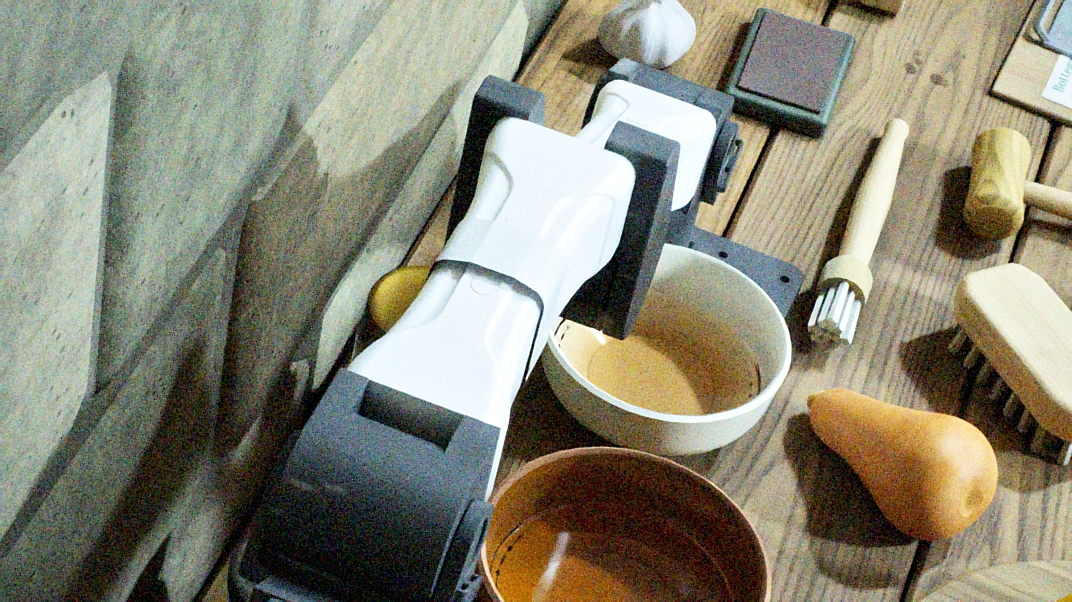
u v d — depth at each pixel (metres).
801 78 1.618
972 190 1.549
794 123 1.598
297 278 1.224
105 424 1.007
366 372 0.945
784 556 1.338
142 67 0.887
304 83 1.125
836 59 1.640
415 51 1.295
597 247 1.067
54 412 0.928
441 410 0.940
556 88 1.595
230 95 1.000
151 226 0.963
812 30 1.658
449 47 1.373
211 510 1.229
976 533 1.374
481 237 1.009
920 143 1.618
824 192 1.565
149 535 1.131
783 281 1.489
